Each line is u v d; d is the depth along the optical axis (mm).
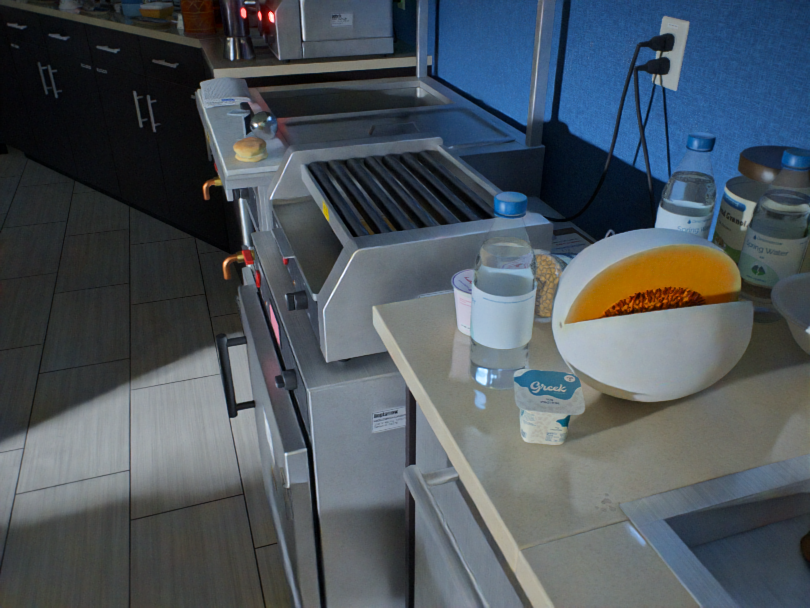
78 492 1931
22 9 3457
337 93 2175
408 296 1017
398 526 1189
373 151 1373
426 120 1831
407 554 1138
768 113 1072
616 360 651
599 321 650
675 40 1227
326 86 2164
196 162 2941
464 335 842
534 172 1675
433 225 1082
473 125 1791
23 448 2085
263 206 1502
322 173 1284
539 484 629
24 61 3664
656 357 639
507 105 1876
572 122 1589
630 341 639
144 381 2371
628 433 689
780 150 923
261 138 1619
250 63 2210
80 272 3056
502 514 598
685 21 1203
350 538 1166
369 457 1094
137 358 2488
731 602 522
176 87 2829
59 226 3479
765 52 1060
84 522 1839
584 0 1474
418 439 988
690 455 662
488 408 722
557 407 642
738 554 620
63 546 1772
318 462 1066
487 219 1044
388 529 1185
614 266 661
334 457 1071
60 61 3401
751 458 659
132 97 3085
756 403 731
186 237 3372
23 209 3665
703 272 690
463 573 712
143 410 2237
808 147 1015
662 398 681
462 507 848
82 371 2420
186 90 2790
